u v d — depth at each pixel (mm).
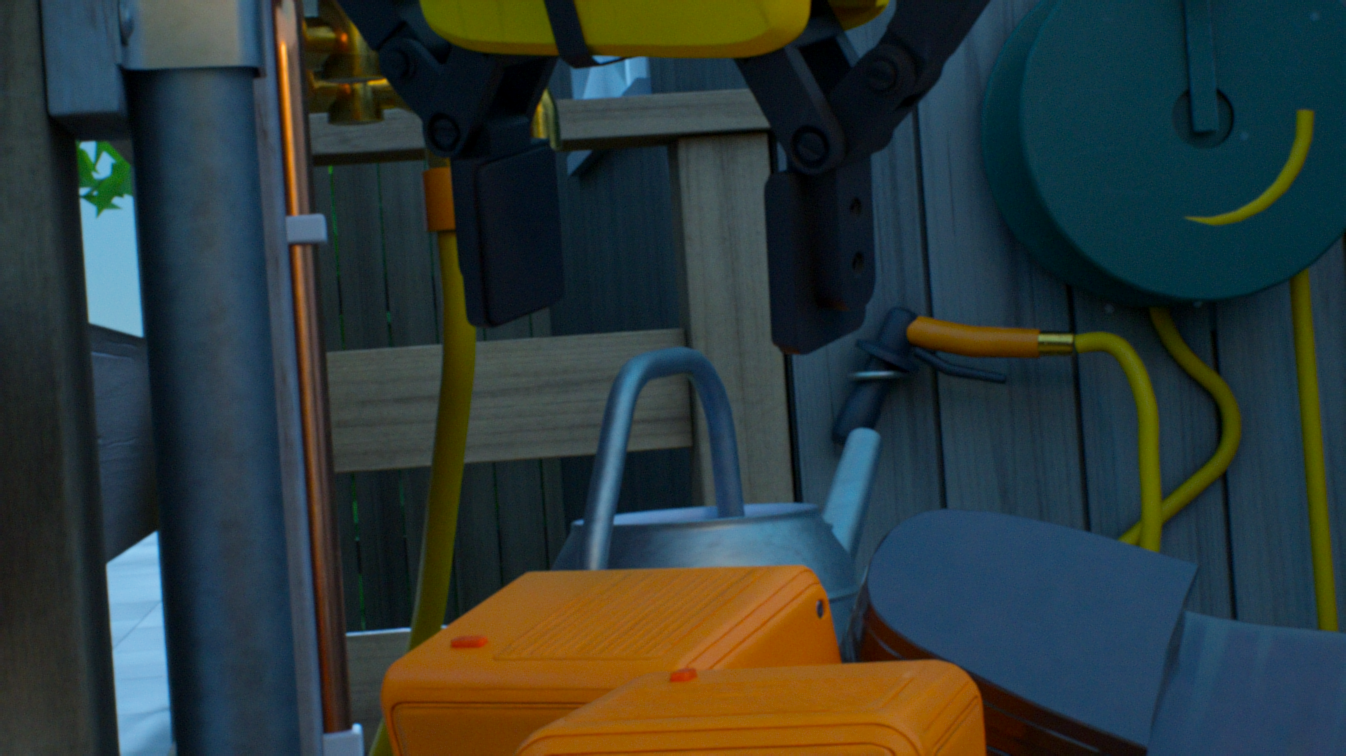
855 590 1370
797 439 2589
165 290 864
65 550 832
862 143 552
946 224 2604
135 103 870
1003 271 2610
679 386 2606
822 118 547
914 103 556
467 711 596
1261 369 2639
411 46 605
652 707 472
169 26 857
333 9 1271
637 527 1335
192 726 865
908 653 615
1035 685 605
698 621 595
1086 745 601
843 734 442
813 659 614
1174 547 2627
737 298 2579
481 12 576
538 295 618
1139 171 2427
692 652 578
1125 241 2425
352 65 1270
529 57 598
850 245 563
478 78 590
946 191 2604
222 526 861
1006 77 2567
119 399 1385
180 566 865
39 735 830
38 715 830
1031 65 2416
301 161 1105
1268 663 635
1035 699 602
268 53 1015
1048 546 638
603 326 4502
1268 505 2638
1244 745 615
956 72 2606
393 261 7010
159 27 856
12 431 830
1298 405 2643
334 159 2573
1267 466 2639
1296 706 623
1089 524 2621
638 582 633
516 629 618
